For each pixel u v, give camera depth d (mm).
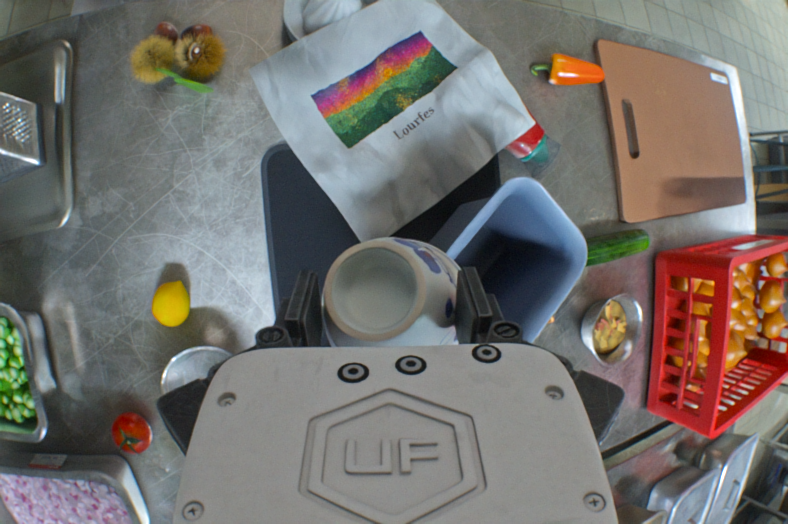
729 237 760
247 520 72
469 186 564
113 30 422
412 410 102
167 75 452
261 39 482
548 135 601
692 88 688
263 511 75
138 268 457
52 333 423
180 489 80
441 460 88
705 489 678
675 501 654
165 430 472
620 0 1701
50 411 421
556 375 112
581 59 615
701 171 699
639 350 684
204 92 448
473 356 119
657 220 678
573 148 615
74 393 433
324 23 460
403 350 123
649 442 746
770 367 699
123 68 433
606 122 633
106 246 444
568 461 86
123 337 454
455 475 84
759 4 2237
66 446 428
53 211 411
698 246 674
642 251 669
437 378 112
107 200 441
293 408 102
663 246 686
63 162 402
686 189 684
